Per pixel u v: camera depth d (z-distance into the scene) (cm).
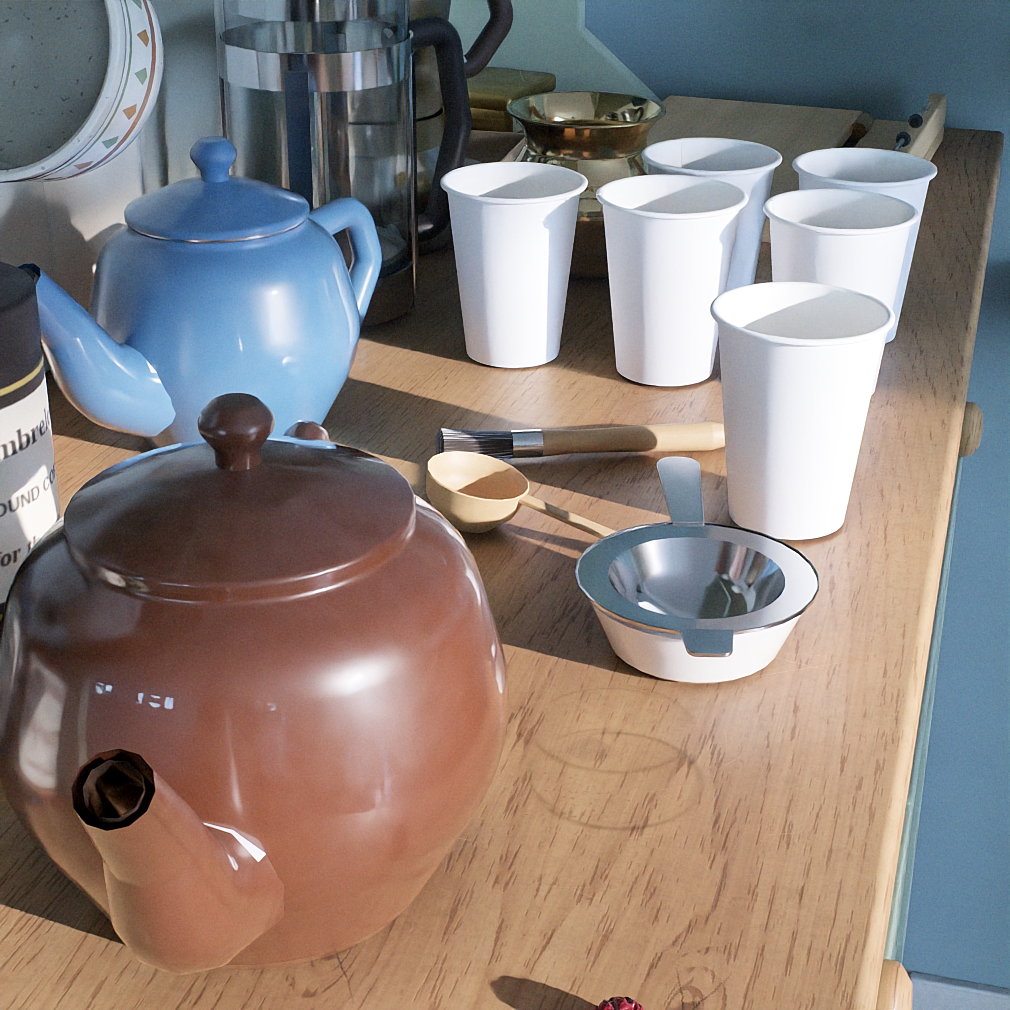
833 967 48.2
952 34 135.5
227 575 43.4
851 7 136.7
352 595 44.4
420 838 45.8
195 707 42.7
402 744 44.5
